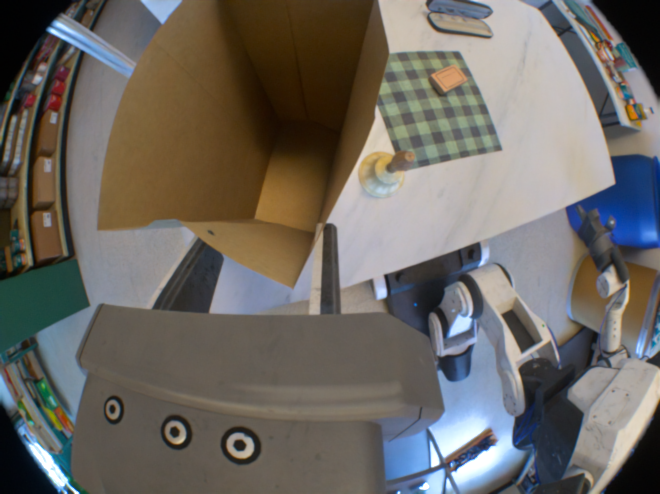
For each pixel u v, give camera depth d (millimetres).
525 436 373
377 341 51
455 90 409
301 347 51
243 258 109
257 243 154
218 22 122
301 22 132
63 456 1084
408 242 451
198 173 202
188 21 94
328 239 103
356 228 444
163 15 605
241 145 282
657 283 433
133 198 122
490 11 309
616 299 338
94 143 1074
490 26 377
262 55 195
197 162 195
